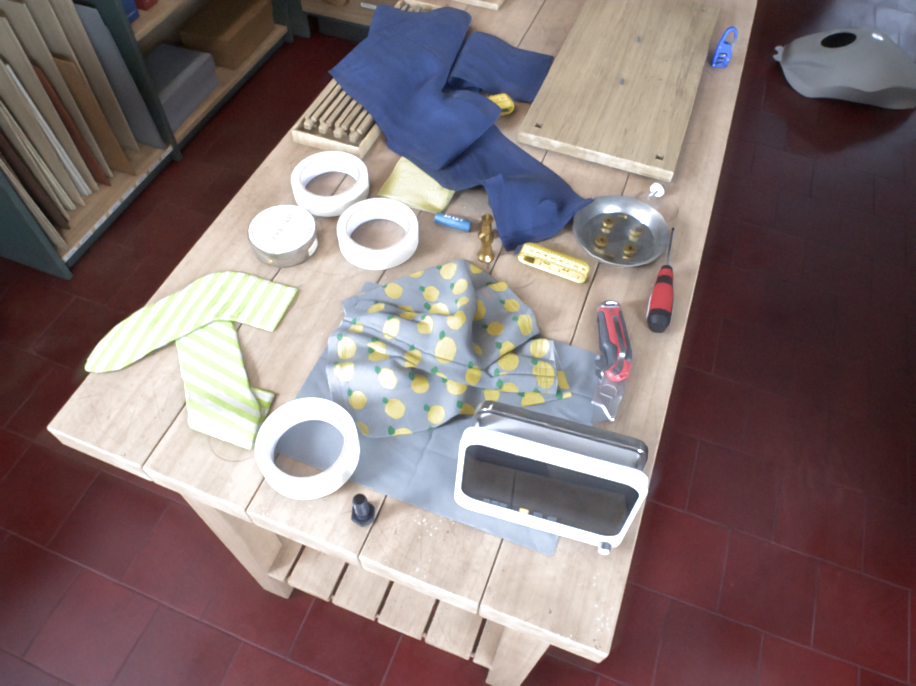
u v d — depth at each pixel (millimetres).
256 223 841
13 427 1594
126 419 711
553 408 731
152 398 727
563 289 829
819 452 1612
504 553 641
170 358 757
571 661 1333
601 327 772
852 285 1919
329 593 1207
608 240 874
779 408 1679
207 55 2178
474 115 971
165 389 734
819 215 2081
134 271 1881
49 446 1569
